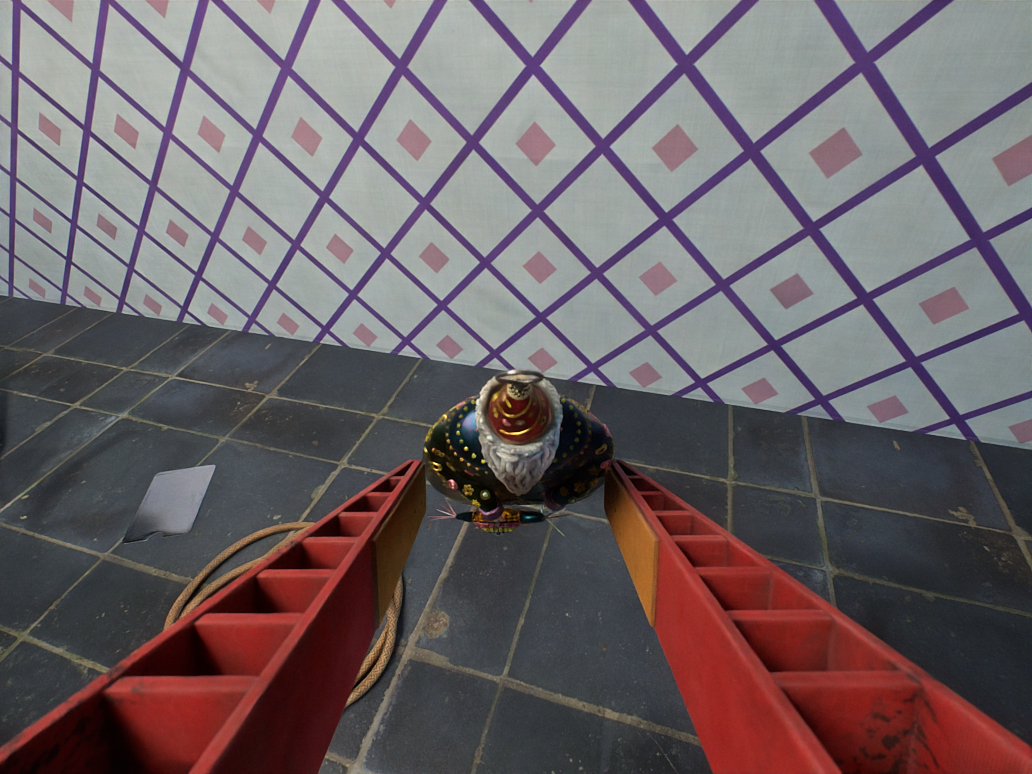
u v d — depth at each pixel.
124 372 0.719
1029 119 0.373
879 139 0.406
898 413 0.549
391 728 0.368
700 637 0.085
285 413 0.635
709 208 0.476
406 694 0.384
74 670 0.410
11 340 0.801
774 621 0.078
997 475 0.508
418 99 0.492
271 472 0.562
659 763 0.344
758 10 0.379
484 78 0.463
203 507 0.529
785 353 0.544
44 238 0.787
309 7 0.469
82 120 0.625
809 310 0.508
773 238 0.476
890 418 0.556
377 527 0.114
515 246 0.559
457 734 0.363
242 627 0.078
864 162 0.418
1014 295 0.447
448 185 0.538
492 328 0.640
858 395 0.550
